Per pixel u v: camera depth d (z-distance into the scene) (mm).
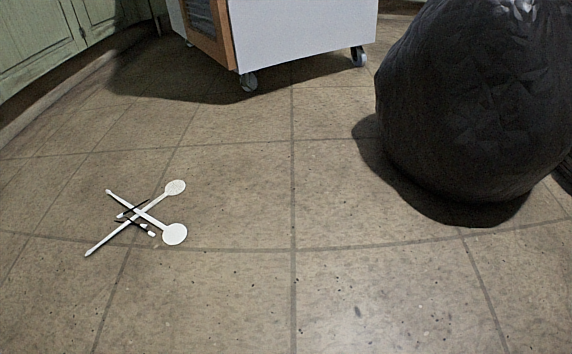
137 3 1225
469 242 300
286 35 557
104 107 690
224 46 508
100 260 311
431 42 273
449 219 332
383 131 407
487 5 211
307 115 557
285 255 315
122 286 283
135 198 401
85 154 510
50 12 681
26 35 600
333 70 744
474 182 275
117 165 471
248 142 496
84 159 496
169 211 377
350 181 403
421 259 292
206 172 439
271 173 428
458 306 241
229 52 519
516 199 342
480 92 247
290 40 570
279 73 746
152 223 355
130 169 459
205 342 236
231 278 294
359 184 397
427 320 236
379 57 826
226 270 302
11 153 552
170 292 280
